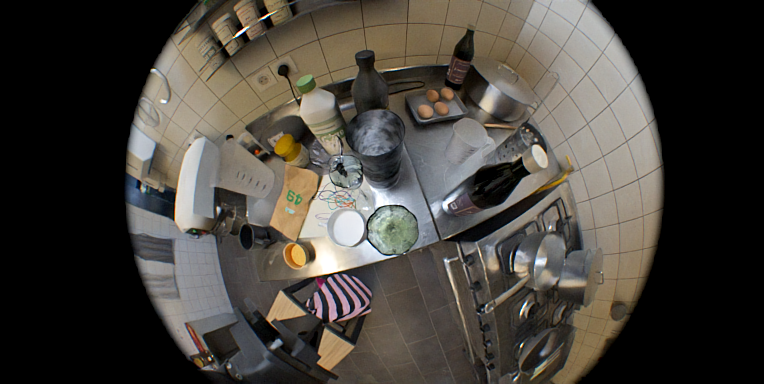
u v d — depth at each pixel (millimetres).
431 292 1103
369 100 277
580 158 336
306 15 206
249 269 1081
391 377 769
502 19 278
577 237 359
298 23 219
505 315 320
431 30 370
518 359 202
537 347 198
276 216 395
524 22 252
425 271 1159
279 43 249
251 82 310
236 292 954
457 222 400
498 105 453
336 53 383
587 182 316
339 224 393
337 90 516
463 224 399
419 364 839
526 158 138
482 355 374
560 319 233
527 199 634
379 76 254
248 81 298
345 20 274
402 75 542
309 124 302
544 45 256
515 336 279
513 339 266
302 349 57
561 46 178
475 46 448
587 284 152
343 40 343
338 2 178
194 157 238
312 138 477
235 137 464
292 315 449
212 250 998
